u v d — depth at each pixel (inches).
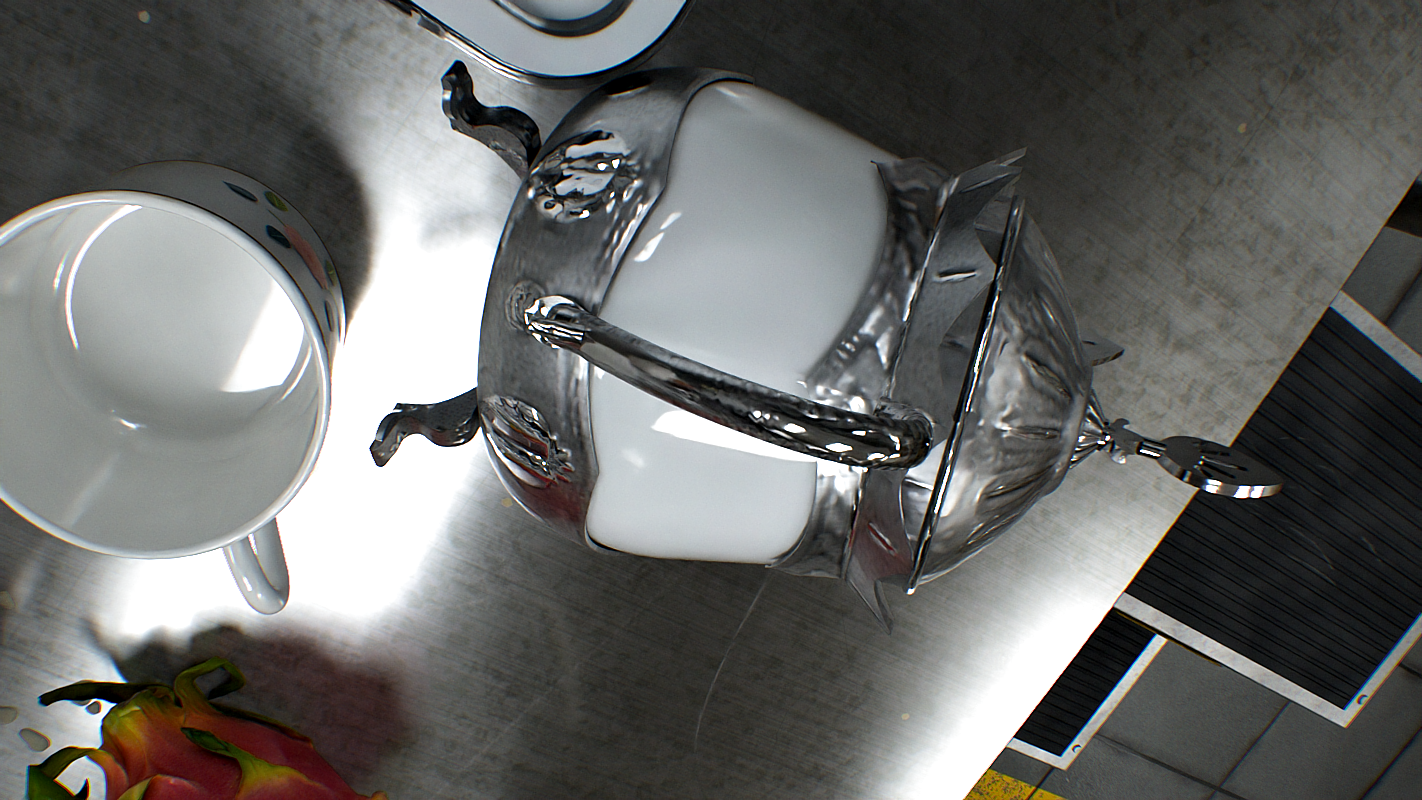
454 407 8.63
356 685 12.75
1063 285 8.21
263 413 11.06
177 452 10.88
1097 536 14.04
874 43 11.11
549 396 7.59
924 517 7.63
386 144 10.56
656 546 8.50
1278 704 61.03
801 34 10.94
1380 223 13.13
